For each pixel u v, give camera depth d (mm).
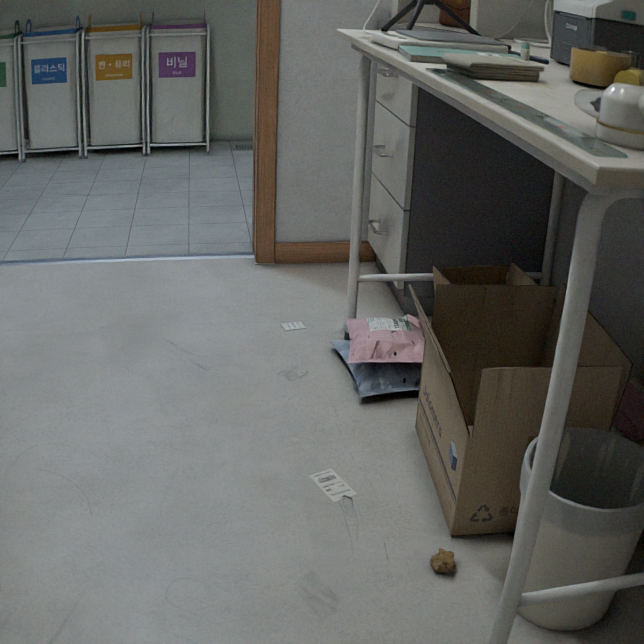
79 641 1056
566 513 1010
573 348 783
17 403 1637
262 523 1333
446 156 1924
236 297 2179
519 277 1800
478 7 1727
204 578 1202
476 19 1738
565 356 789
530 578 1097
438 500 1404
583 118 824
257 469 1474
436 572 1231
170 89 3517
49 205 2906
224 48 3718
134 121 3552
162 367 1811
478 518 1294
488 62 1038
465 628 1116
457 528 1299
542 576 1076
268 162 2270
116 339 1928
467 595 1182
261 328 2012
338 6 2110
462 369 1555
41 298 2133
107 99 3484
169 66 3457
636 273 1654
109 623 1096
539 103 892
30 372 1761
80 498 1363
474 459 1238
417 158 1917
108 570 1201
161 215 2808
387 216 2138
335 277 2332
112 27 3333
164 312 2077
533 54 1480
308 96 2213
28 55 3326
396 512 1371
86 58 3606
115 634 1077
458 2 1880
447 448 1348
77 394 1685
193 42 3425
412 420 1646
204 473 1455
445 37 1357
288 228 2378
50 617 1093
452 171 1944
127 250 2483
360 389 1712
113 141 3575
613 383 1203
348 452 1535
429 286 2072
